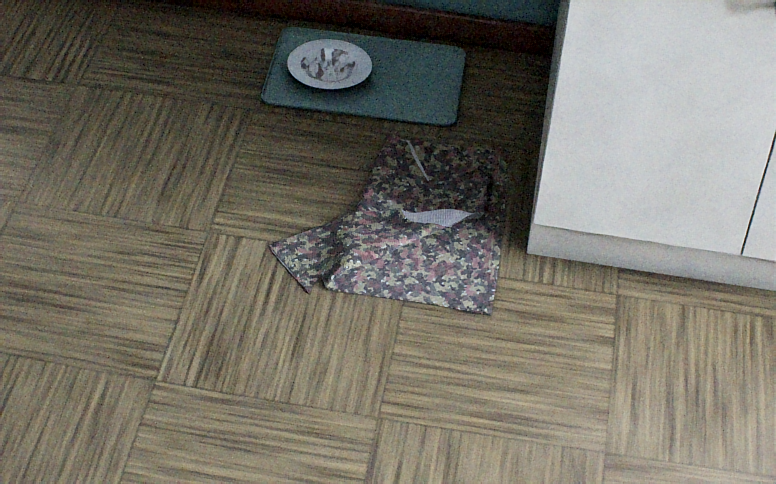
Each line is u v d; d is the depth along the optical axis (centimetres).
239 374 200.4
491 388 201.7
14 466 185.8
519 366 205.0
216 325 206.7
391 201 227.4
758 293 218.8
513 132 242.8
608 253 219.4
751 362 208.3
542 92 251.3
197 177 229.3
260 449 191.2
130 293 210.1
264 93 245.3
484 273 217.6
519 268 219.3
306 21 262.0
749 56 187.0
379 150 237.0
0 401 193.5
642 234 209.4
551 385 202.8
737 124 194.3
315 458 190.8
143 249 216.8
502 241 223.4
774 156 196.8
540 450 194.2
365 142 238.3
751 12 182.6
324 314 209.8
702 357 208.5
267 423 194.5
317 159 234.4
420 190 229.5
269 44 256.1
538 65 257.0
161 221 221.5
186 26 258.6
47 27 256.1
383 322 209.4
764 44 185.4
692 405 201.7
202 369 200.6
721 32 185.3
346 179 231.3
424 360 204.7
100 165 229.9
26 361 199.1
